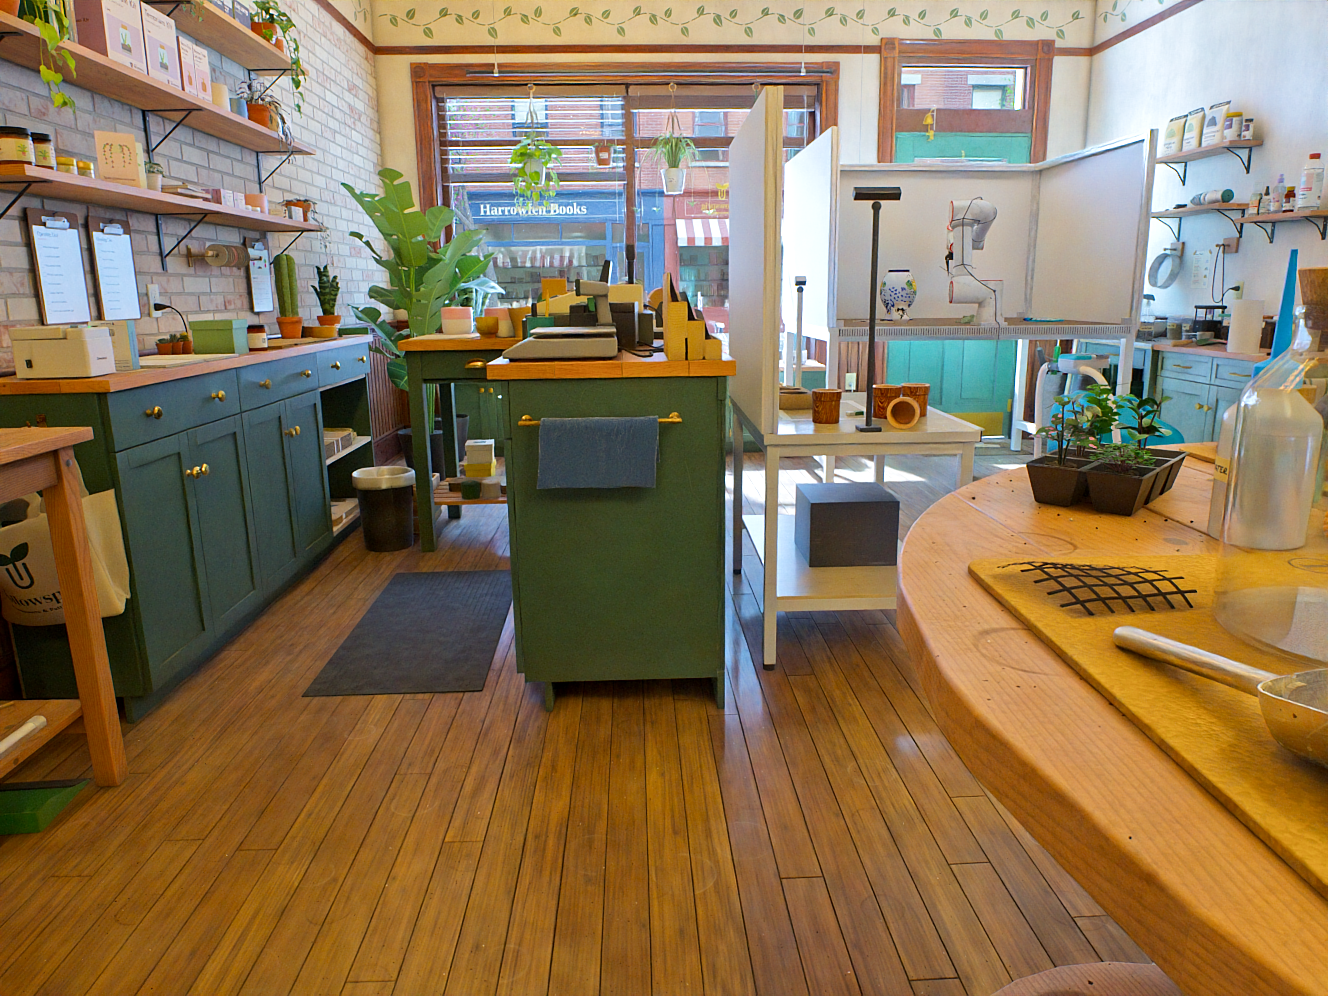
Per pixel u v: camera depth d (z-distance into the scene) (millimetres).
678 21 5680
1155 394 4464
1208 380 4040
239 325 2876
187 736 2203
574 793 1940
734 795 1925
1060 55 5820
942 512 738
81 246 2560
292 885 1638
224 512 2699
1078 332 4417
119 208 2783
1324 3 3832
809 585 2594
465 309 3944
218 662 2651
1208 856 286
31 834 1792
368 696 2419
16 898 1596
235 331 2850
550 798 1922
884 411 2631
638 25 5674
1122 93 5489
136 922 1538
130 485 2176
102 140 2398
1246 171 4383
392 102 5713
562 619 2254
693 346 2120
